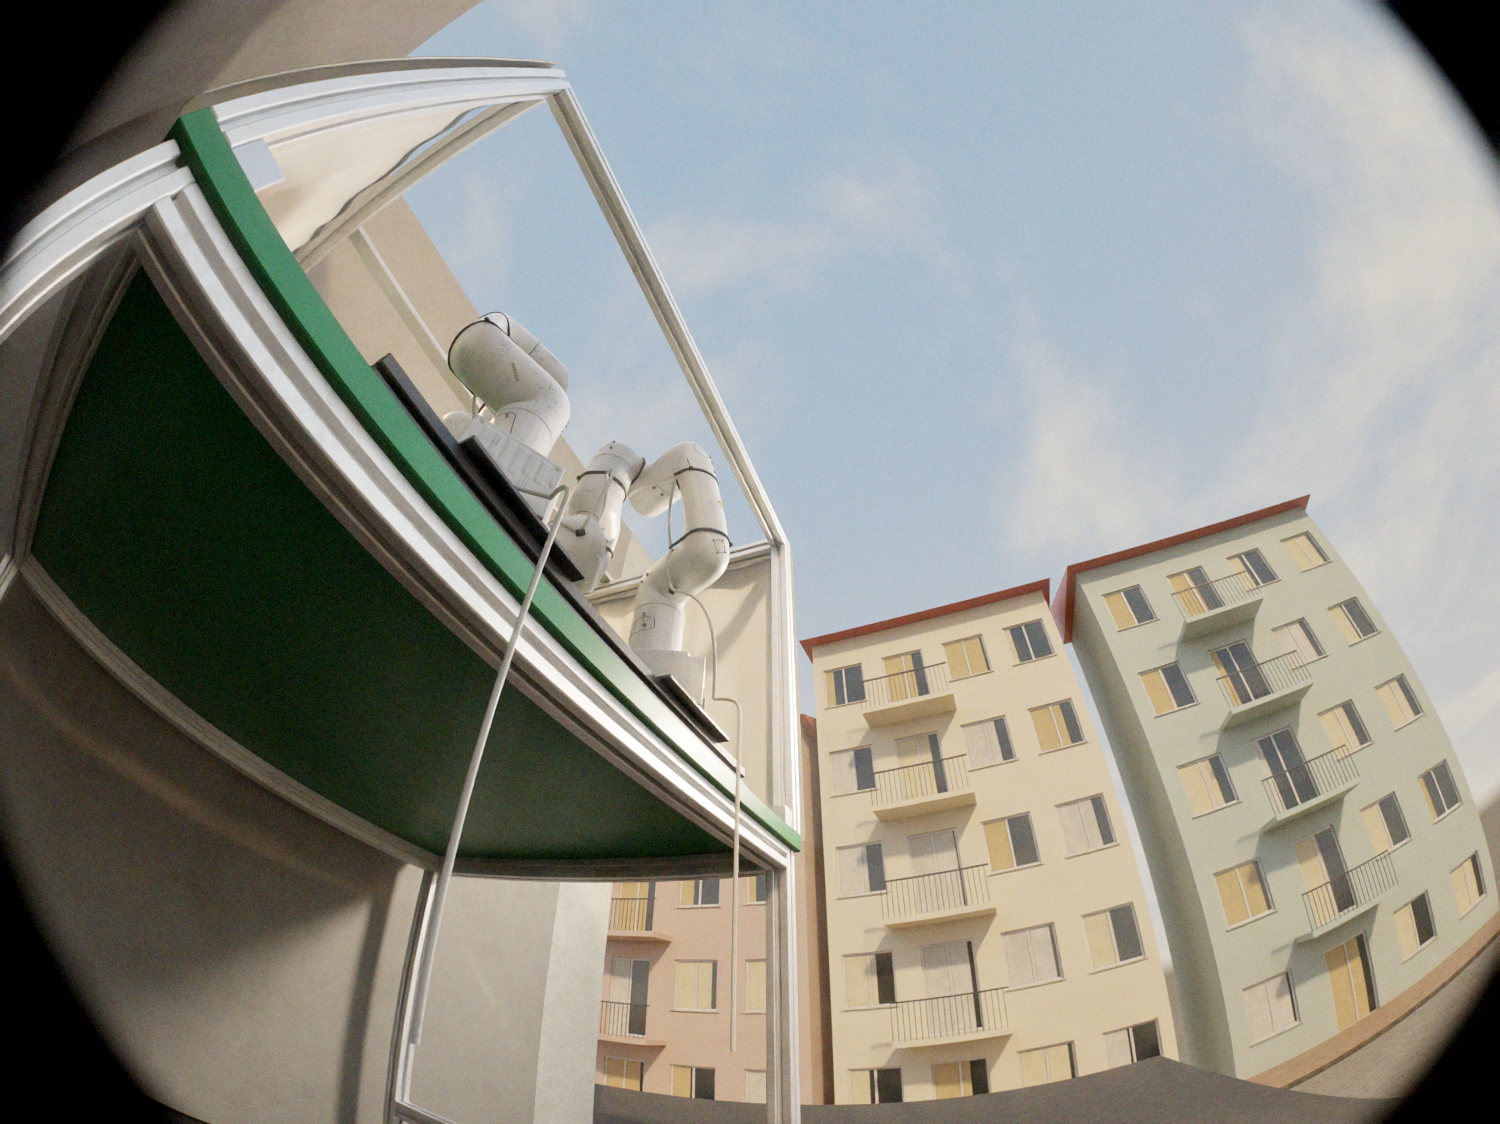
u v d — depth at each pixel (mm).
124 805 538
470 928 1250
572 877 1001
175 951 509
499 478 445
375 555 350
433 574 365
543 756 666
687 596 878
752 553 1496
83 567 411
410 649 502
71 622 457
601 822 845
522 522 481
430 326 1712
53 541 373
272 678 563
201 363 266
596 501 767
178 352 256
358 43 924
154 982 424
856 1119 1836
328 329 285
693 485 886
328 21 701
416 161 764
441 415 1709
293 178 455
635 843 925
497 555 421
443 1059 963
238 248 219
